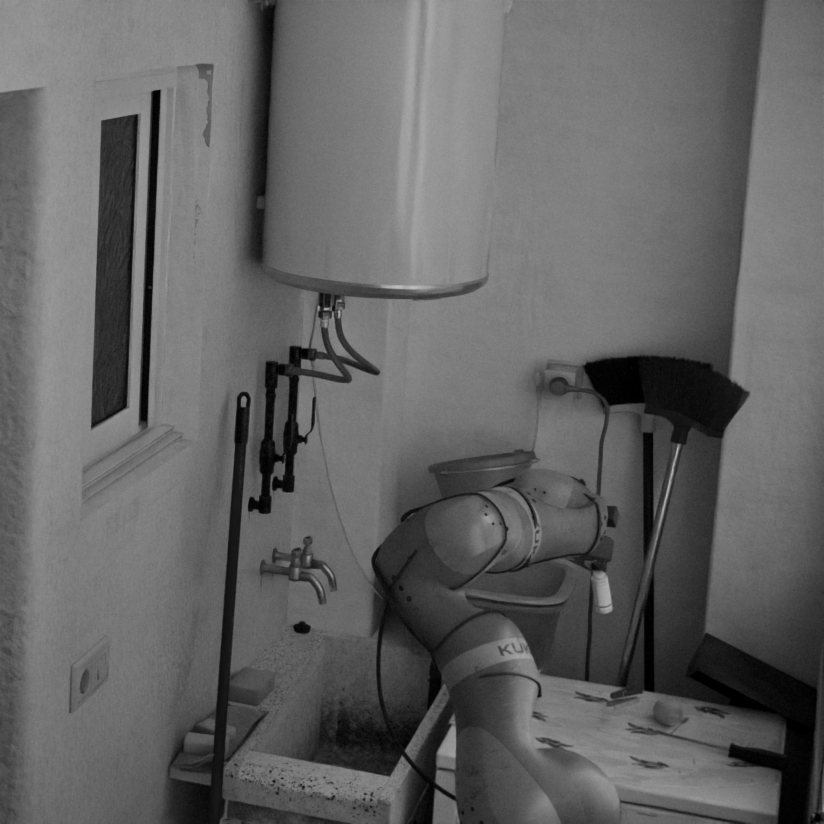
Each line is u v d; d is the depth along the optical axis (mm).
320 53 3395
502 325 4153
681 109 3955
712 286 3990
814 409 3737
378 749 4163
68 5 2698
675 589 4118
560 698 3675
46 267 2721
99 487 3099
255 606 3963
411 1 3331
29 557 2791
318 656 4108
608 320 4075
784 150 3679
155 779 3436
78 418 2896
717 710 3649
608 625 4180
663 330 4039
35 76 2613
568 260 4083
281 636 4139
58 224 2744
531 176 4081
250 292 3699
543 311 4118
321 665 4151
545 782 2608
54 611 2881
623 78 3984
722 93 3922
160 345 3451
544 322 4121
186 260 3422
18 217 2705
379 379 4063
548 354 4130
